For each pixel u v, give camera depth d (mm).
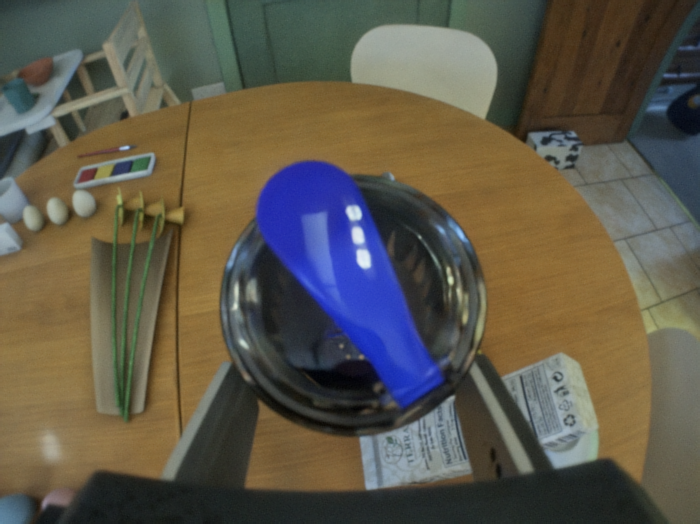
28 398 501
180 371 536
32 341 559
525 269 612
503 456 80
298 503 56
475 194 707
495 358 531
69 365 536
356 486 444
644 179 1768
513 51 1651
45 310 594
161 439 477
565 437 296
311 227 81
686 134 2011
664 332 564
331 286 79
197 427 89
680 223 1596
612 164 1829
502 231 657
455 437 353
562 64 1478
